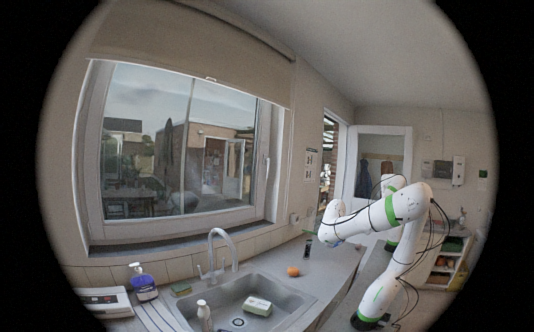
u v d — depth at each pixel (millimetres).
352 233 628
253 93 965
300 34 1018
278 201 1246
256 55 964
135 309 384
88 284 317
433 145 1627
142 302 448
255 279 896
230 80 853
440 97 1243
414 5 384
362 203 2132
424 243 1317
